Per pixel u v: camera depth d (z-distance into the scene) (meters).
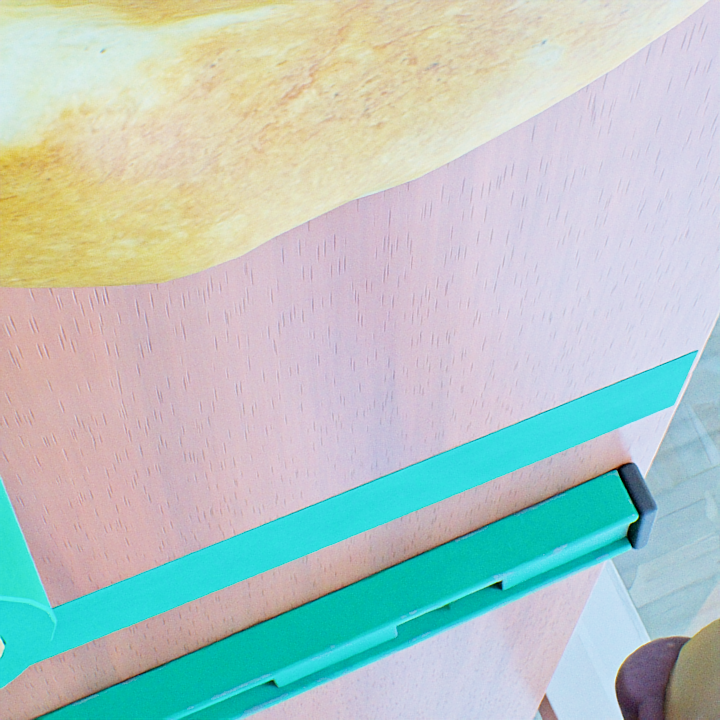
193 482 0.530
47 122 0.252
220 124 0.275
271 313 0.450
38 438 0.459
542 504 0.698
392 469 0.593
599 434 0.652
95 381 0.443
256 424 0.511
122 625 0.622
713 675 0.076
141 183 0.275
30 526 0.509
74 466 0.484
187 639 0.670
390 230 0.436
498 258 0.477
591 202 0.470
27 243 0.279
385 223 0.432
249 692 0.723
